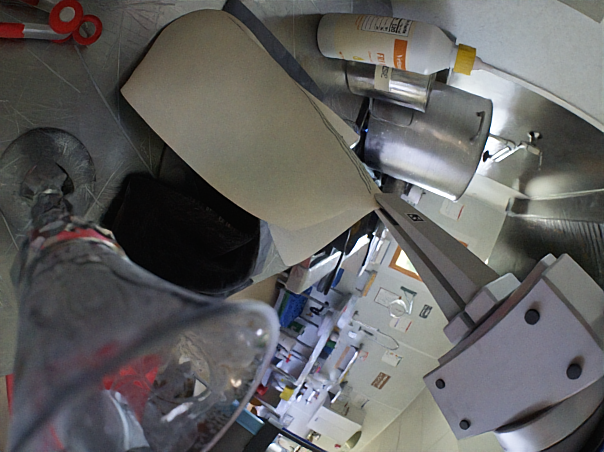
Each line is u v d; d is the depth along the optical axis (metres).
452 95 0.427
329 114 0.235
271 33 0.172
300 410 3.502
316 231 0.221
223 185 0.146
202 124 0.116
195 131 0.116
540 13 0.189
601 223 0.518
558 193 0.872
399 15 0.419
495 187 1.516
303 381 2.720
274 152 0.140
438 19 0.373
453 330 0.100
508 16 0.249
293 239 0.231
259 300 2.624
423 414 2.130
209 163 0.132
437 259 0.119
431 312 2.655
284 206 0.172
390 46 0.198
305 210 0.180
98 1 0.057
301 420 3.509
